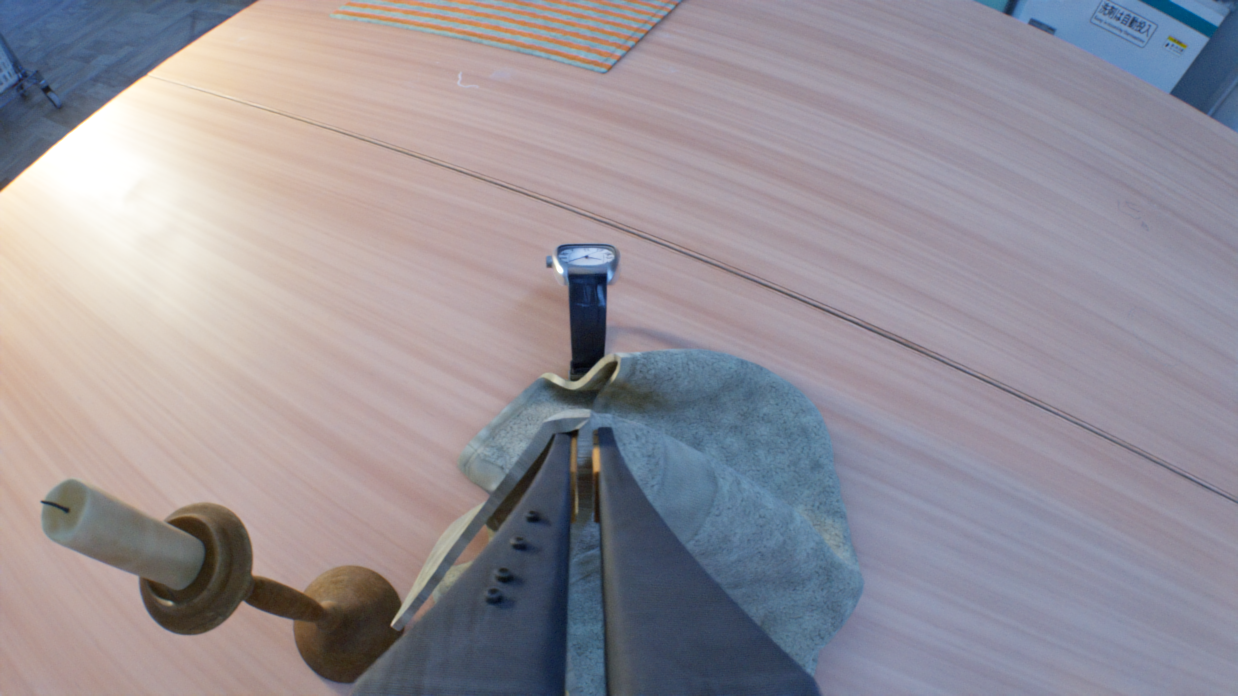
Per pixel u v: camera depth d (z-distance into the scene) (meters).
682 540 0.184
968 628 0.262
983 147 0.497
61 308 0.350
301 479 0.296
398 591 0.267
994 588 0.274
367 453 0.307
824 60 0.560
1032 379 0.351
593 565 0.205
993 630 0.261
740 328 0.363
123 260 0.377
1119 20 1.238
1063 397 0.343
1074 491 0.305
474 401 0.327
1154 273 0.421
